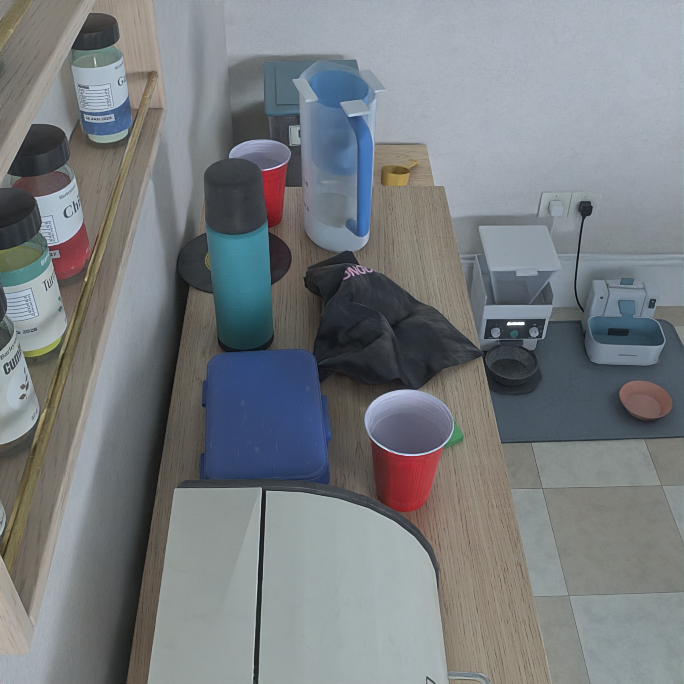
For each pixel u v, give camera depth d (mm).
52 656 674
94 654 802
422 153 2218
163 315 1201
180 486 775
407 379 1117
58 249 564
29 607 404
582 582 1918
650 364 2435
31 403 466
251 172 1012
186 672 641
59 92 712
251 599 688
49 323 514
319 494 783
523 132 2264
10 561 383
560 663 1772
